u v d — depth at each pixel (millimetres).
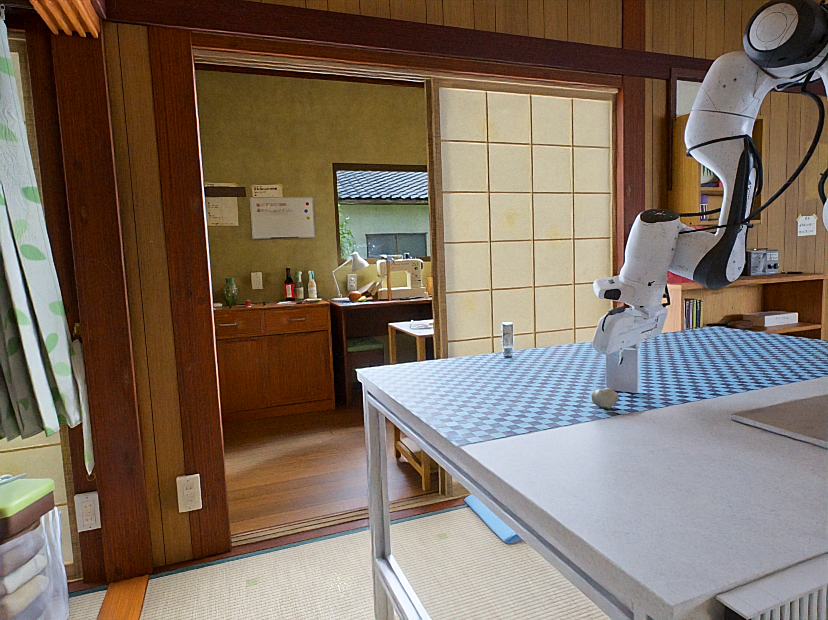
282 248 3855
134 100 1686
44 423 1522
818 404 944
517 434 879
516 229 2273
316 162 3894
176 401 1799
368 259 4158
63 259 1644
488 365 1420
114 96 1666
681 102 2464
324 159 3913
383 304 3642
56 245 1635
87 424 1666
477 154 2181
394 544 1902
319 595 1631
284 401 3537
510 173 2242
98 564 1745
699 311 2410
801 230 2844
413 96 4120
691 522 582
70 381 1626
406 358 4268
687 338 1710
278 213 3817
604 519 595
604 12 2292
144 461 1778
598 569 535
